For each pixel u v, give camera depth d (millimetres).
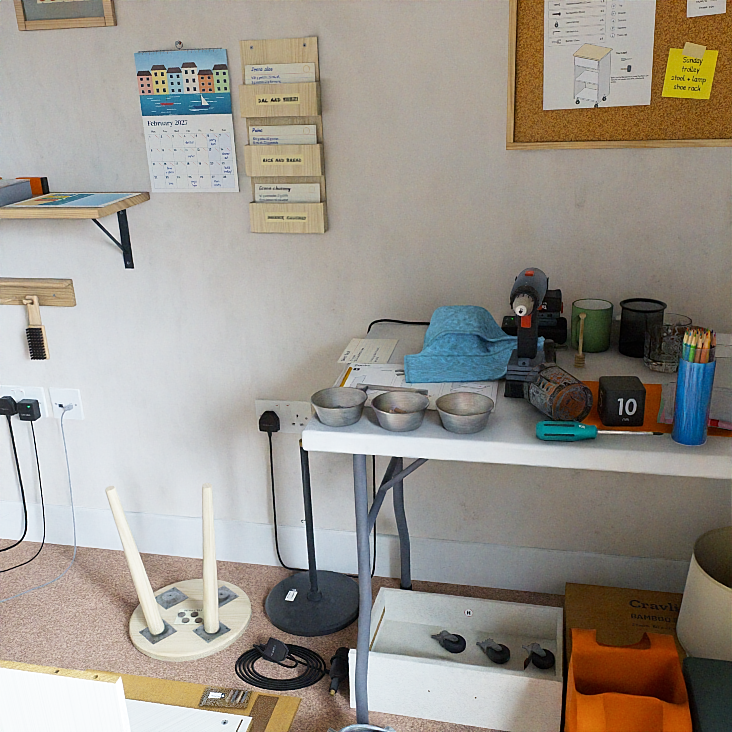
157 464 2225
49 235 2047
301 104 1758
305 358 2013
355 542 2156
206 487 1769
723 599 1609
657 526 1967
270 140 1821
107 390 2175
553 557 2042
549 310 1697
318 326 1975
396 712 1716
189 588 2124
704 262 1728
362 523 1528
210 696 1771
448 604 1943
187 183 1910
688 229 1711
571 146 1690
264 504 2195
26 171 1998
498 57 1673
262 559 2244
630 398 1308
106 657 1921
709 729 1409
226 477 2191
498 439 1304
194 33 1791
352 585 2103
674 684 1546
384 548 2143
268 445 2126
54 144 1957
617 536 2000
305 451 1907
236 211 1916
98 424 2221
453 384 1523
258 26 1756
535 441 1292
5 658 1931
